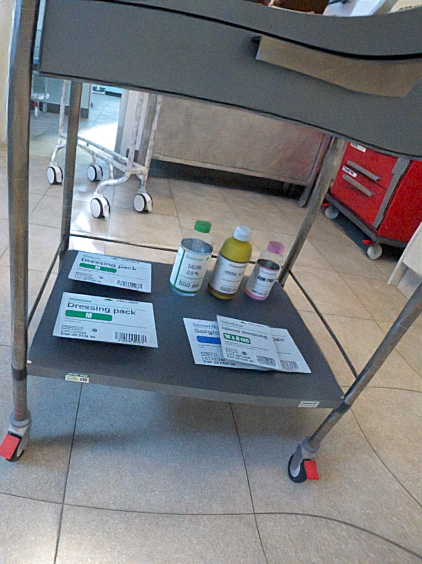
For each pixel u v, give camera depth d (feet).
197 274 2.565
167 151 7.699
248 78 1.100
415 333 4.266
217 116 7.274
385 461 2.541
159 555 1.800
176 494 2.174
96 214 5.733
